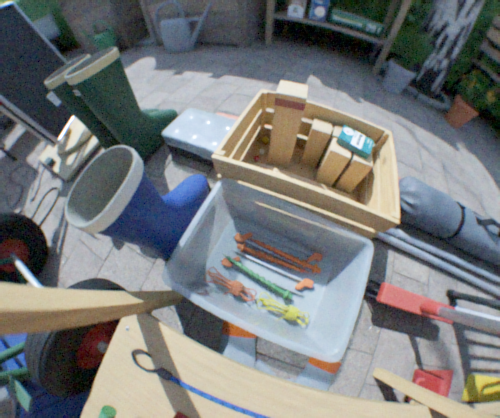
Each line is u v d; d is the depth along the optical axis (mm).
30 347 125
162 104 748
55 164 563
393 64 752
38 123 377
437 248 431
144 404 172
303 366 339
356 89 855
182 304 400
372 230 350
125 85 363
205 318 388
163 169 572
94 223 172
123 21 1061
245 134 461
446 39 545
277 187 349
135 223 242
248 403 185
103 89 310
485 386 207
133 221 235
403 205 431
